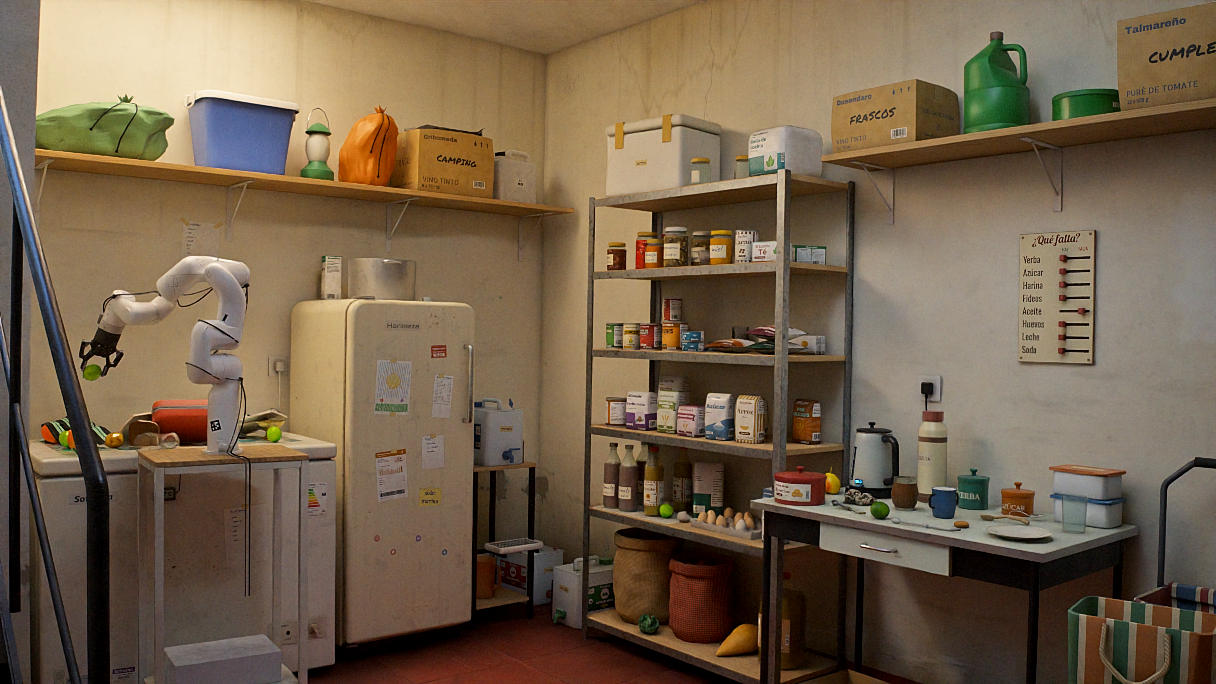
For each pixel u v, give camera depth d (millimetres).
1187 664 1959
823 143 3732
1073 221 2992
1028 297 3089
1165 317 2781
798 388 3812
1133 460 2845
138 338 3865
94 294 3759
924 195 3396
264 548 3500
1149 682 1986
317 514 3625
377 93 4503
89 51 3729
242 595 3451
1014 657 3116
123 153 3595
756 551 3448
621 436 4010
